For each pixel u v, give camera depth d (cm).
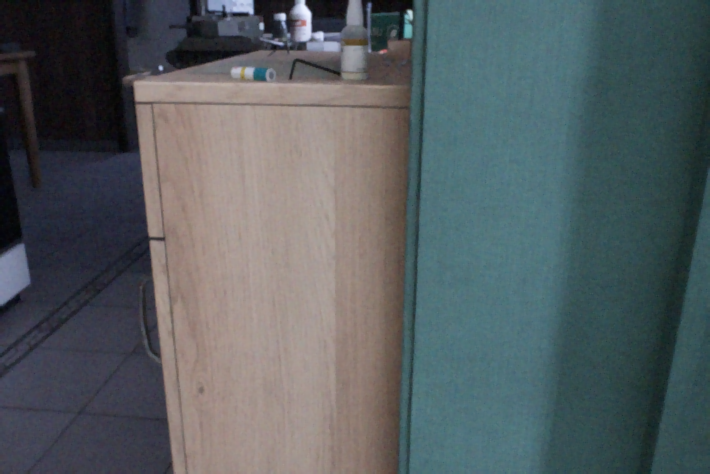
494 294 61.8
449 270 61.6
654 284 59.7
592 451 66.2
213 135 66.7
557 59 54.3
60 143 465.2
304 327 72.8
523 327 62.6
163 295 73.7
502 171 57.9
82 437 154.4
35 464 145.5
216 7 628.2
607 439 65.6
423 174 58.8
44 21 437.9
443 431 67.4
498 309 62.3
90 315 215.9
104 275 248.3
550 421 65.6
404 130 64.3
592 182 57.3
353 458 77.8
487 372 64.6
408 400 67.4
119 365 185.8
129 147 462.4
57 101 455.2
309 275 70.6
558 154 56.9
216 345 74.9
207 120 66.3
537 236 59.5
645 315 60.8
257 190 68.1
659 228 58.0
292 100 64.6
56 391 173.0
